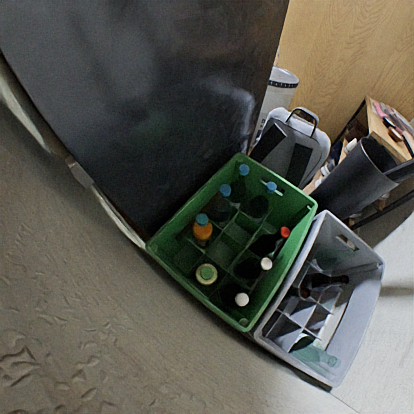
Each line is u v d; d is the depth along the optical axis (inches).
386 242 15.38
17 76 2.05
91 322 2.36
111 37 3.54
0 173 2.35
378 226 18.81
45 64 2.54
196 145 13.28
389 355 6.03
